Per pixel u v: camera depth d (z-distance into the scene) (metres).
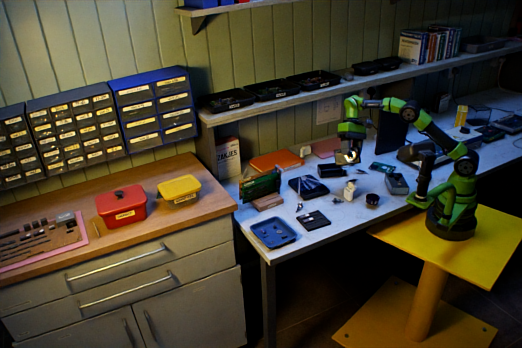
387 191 1.452
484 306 1.795
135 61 1.406
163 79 1.320
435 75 2.030
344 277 2.098
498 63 2.137
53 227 1.259
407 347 1.660
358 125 1.347
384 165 1.600
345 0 1.608
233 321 1.601
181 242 1.294
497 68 2.214
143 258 1.265
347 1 1.614
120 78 1.399
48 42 1.258
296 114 1.794
